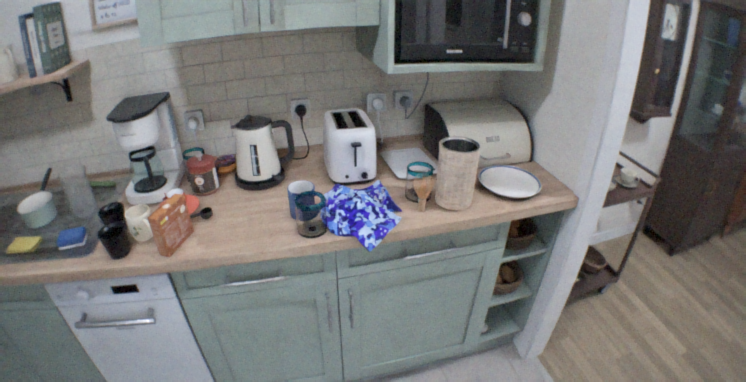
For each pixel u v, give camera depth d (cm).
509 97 163.9
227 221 116.3
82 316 102.2
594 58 110.8
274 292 117.9
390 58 109.3
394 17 111.4
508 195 124.0
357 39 140.9
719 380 134.8
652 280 207.6
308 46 140.4
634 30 95.9
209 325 118.7
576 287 193.0
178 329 115.8
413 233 114.3
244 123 127.1
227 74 137.8
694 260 219.0
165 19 95.6
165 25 96.1
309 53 141.9
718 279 198.8
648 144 214.2
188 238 108.4
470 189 118.3
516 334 176.4
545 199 126.2
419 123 167.0
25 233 106.4
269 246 106.1
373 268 122.7
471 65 116.1
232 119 146.5
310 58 142.8
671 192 220.5
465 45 113.9
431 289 135.6
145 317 110.4
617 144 115.6
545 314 152.6
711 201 202.4
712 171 185.7
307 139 158.3
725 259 215.1
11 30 105.0
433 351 155.1
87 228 111.4
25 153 127.4
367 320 135.5
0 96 113.6
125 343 113.9
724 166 188.8
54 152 131.5
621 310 189.6
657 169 229.0
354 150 128.7
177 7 95.4
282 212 120.9
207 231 111.7
